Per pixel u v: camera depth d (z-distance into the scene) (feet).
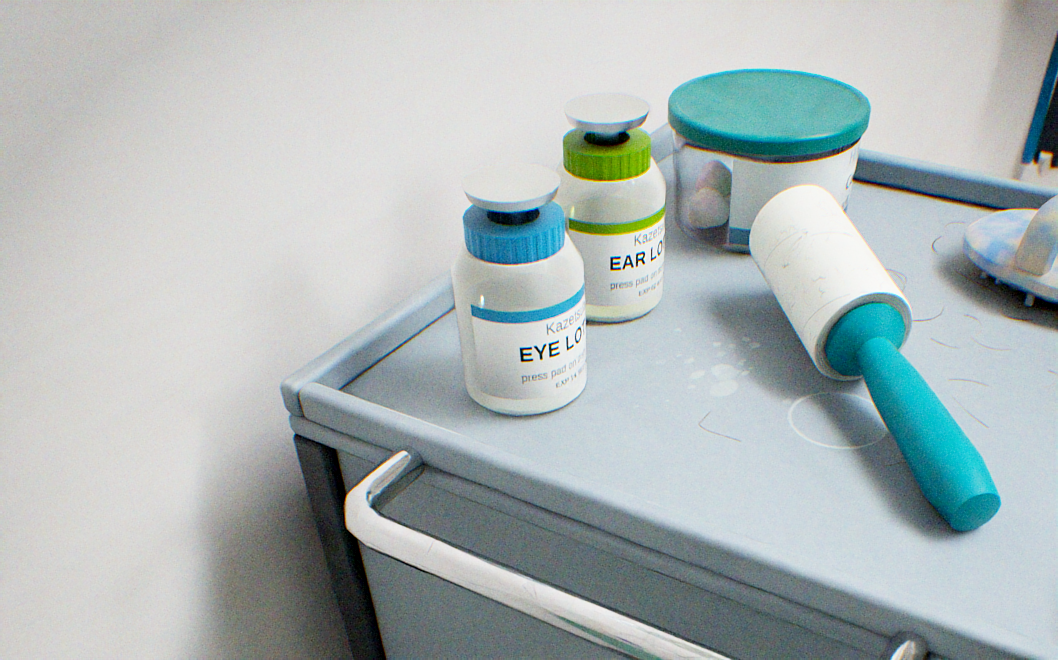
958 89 4.503
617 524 1.400
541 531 1.530
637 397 1.674
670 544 1.370
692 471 1.531
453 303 1.871
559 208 1.514
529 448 1.575
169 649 1.852
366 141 1.786
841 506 1.469
